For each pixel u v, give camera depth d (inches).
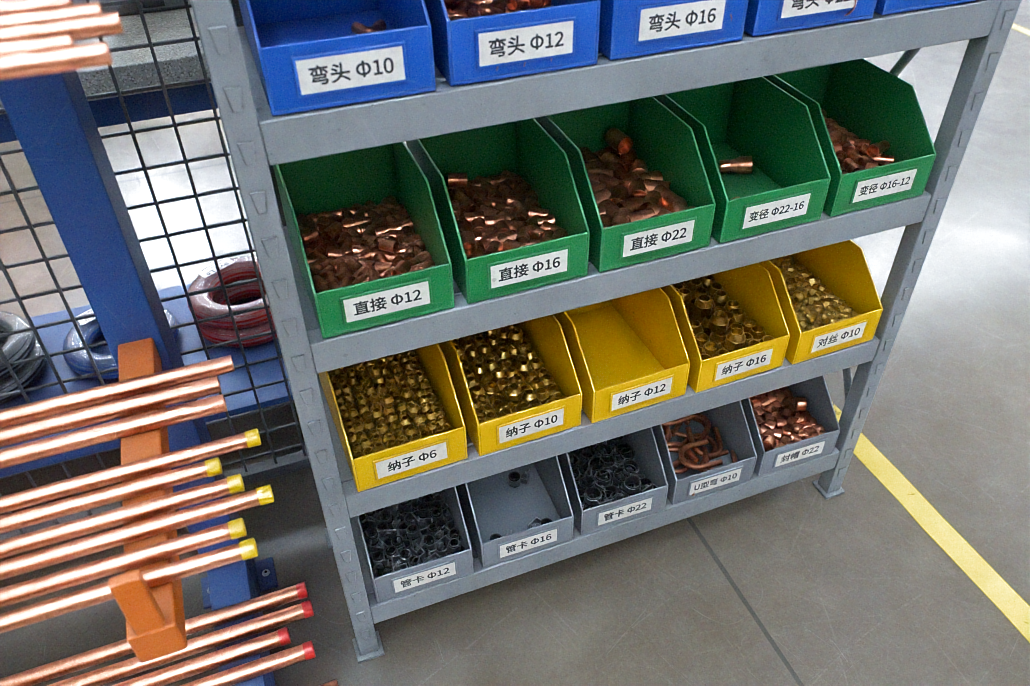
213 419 58.14
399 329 36.43
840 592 54.09
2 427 34.61
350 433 43.73
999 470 61.81
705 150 39.72
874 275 80.72
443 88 30.63
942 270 81.24
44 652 51.42
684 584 54.66
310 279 33.87
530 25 30.07
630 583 54.75
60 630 52.55
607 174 42.68
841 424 56.32
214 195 93.60
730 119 47.24
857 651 50.94
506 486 54.83
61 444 33.20
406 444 41.15
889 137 44.97
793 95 42.69
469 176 43.43
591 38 31.30
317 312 34.40
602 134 44.87
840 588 54.31
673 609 53.26
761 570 55.42
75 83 33.44
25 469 44.38
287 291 33.04
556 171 38.86
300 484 61.45
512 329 48.52
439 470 43.11
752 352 46.79
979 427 65.17
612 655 50.90
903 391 68.35
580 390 43.76
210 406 34.75
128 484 31.56
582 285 38.82
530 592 54.31
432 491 43.92
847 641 51.45
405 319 36.43
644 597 53.95
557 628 52.32
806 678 49.66
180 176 97.00
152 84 42.41
